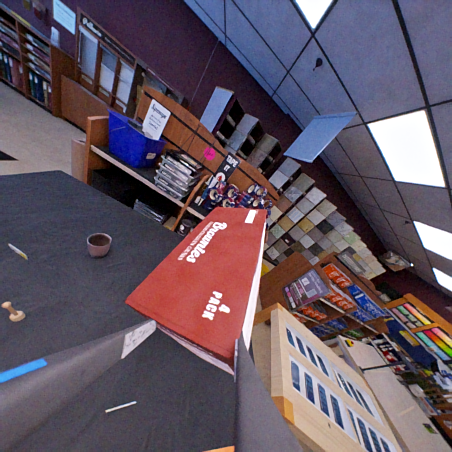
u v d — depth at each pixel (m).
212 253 0.131
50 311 0.341
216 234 0.160
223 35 1.789
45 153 1.507
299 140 1.889
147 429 0.304
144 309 0.087
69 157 1.726
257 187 1.059
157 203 1.183
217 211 0.220
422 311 3.478
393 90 1.013
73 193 0.644
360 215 3.695
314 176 3.131
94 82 2.125
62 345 0.315
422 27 0.677
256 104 2.396
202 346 0.069
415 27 0.694
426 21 0.652
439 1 0.581
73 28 1.819
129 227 0.732
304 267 1.813
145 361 0.395
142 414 0.316
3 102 1.626
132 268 0.584
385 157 1.612
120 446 0.265
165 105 0.934
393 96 1.046
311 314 1.769
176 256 0.132
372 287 1.957
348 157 2.165
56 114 2.182
